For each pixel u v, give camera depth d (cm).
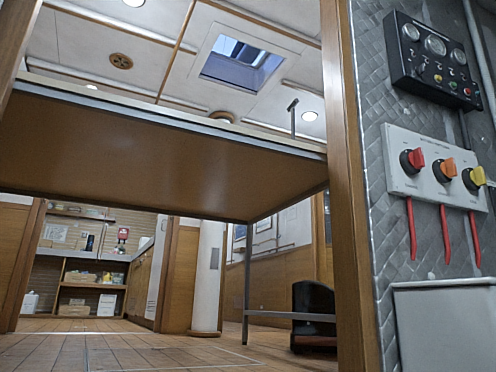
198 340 235.6
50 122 119.5
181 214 227.4
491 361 73.2
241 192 185.8
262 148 126.9
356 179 112.1
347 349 98.2
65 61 268.4
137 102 109.1
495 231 135.8
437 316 86.1
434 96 140.5
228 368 133.1
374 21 144.3
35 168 161.8
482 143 152.8
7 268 245.3
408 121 132.8
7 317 236.0
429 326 87.6
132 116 108.2
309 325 185.7
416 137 126.7
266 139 126.4
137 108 109.1
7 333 235.3
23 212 260.5
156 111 110.9
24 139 132.9
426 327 88.3
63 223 556.7
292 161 144.5
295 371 131.5
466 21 185.8
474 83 163.0
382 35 143.7
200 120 116.9
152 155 143.3
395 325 98.4
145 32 233.2
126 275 543.2
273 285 437.5
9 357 141.0
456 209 128.8
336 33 135.1
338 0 139.9
